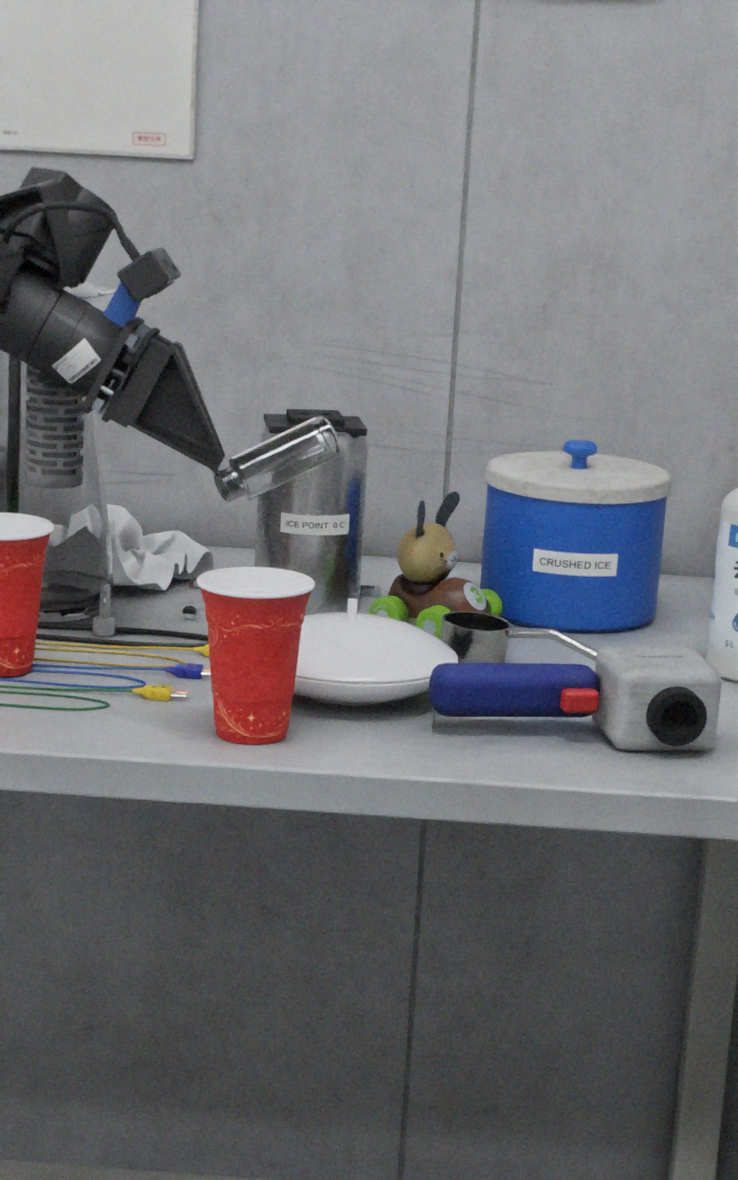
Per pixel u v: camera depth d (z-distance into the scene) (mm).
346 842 2289
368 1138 2379
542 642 1928
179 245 2134
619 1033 2326
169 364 1773
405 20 2063
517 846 2277
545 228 2106
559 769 1608
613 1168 2369
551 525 1935
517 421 2158
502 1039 2337
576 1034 2330
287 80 2085
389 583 2098
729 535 1817
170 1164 2404
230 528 2207
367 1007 2338
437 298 2131
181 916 2324
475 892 2294
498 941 2307
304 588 1635
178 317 2153
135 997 2353
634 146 2080
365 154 2099
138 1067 2375
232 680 1612
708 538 2177
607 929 2295
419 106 2084
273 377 2163
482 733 1679
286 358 2157
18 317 1752
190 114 2096
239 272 2137
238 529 2206
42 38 2086
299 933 2320
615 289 2117
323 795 1586
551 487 1925
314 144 2100
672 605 2069
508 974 2316
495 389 2151
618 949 2300
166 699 1717
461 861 2286
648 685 1634
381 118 2089
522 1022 2330
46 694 1716
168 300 2149
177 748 1613
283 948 2326
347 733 1664
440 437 2167
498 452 2168
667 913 2286
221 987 2343
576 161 2087
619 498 1926
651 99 2067
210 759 1593
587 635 1956
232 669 1609
